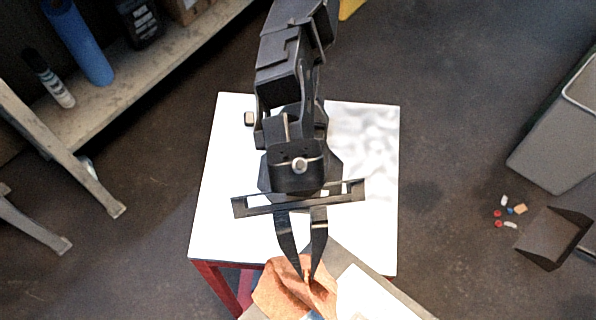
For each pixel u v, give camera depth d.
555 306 1.441
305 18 0.297
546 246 1.507
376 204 0.743
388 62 1.765
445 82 1.732
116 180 1.594
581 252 1.501
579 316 1.430
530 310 1.436
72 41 1.277
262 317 0.505
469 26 1.819
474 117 1.679
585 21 1.819
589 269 1.481
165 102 1.704
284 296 0.505
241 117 0.801
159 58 1.491
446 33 1.809
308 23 0.296
